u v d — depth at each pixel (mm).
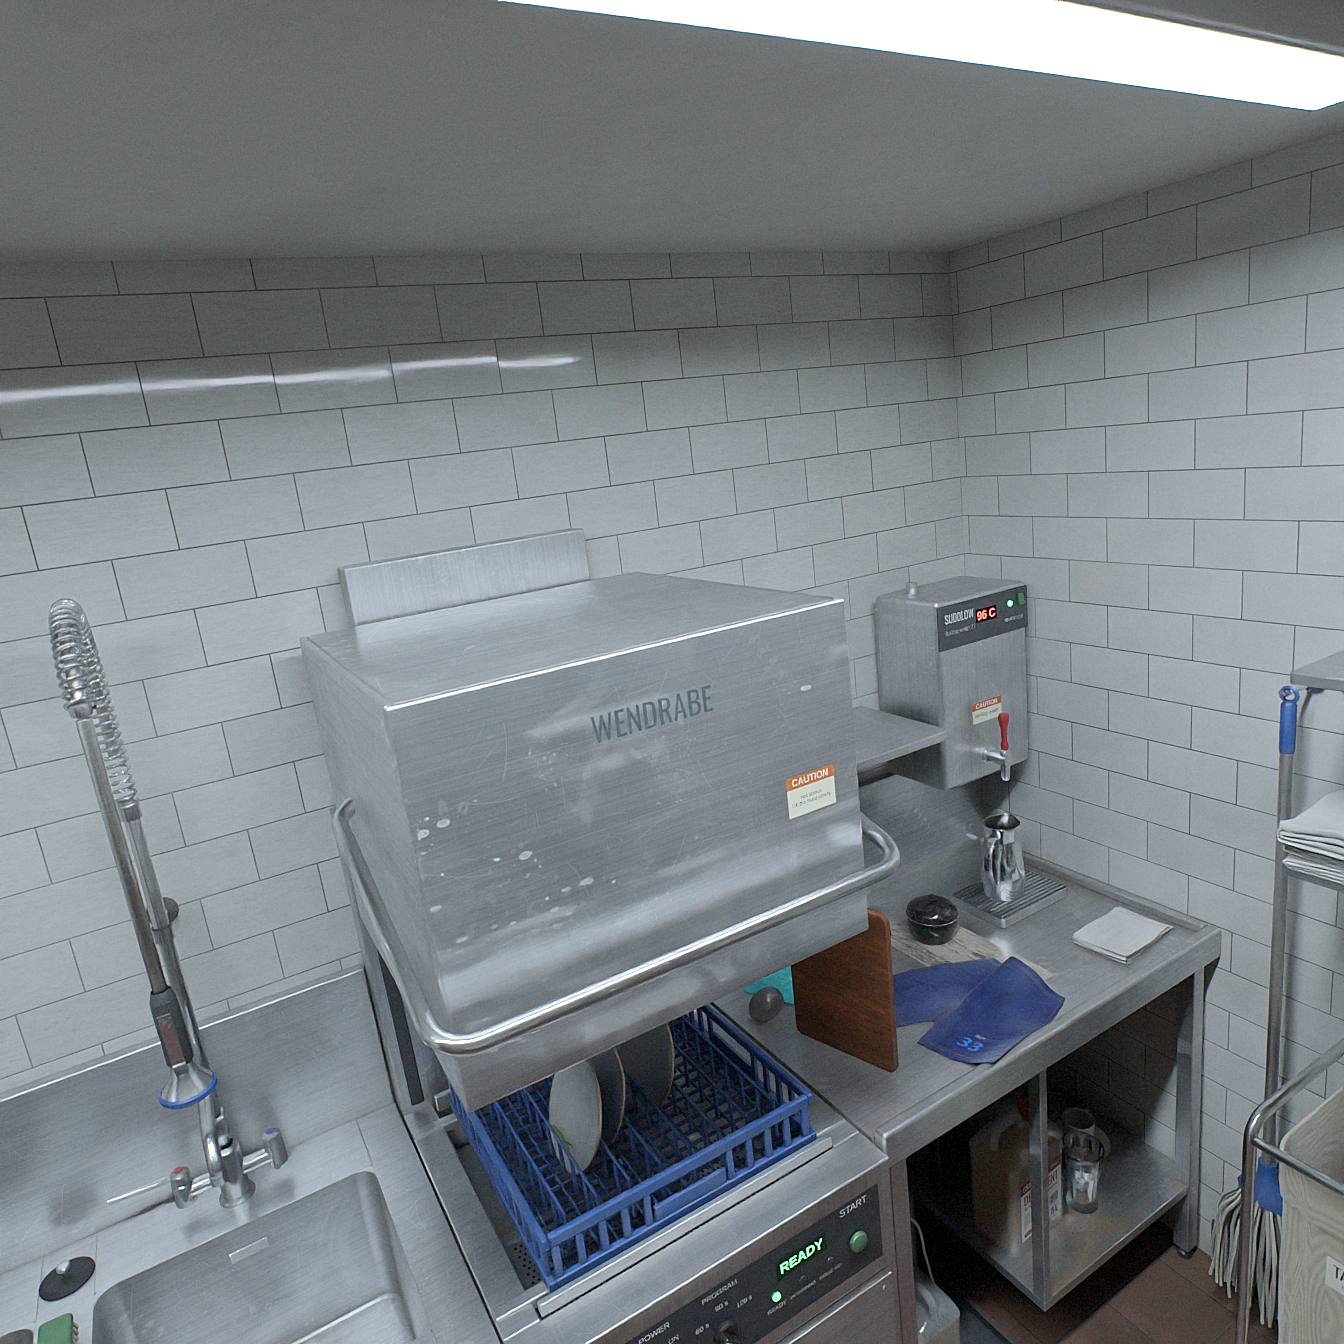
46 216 1149
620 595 1564
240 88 858
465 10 764
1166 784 2044
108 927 1524
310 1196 1587
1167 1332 2047
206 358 1476
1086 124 1302
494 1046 1047
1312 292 1587
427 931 1077
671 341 1893
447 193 1272
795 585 2145
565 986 1164
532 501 1793
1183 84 958
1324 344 1589
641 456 1897
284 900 1664
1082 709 2196
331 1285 1626
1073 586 2142
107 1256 1500
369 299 1588
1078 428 2040
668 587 1587
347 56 821
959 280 2228
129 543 1460
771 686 1260
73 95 827
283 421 1548
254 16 730
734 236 1781
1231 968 2002
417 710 1017
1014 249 2078
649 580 1695
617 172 1273
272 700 1604
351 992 1721
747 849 1280
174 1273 1489
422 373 1652
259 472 1541
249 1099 1653
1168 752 2023
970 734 2178
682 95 1015
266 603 1577
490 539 1761
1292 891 1849
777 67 967
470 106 972
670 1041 1634
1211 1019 2072
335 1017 1712
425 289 1633
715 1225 1431
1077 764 2243
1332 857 1477
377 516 1649
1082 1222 2094
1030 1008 1842
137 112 881
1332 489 1628
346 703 1232
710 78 976
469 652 1241
